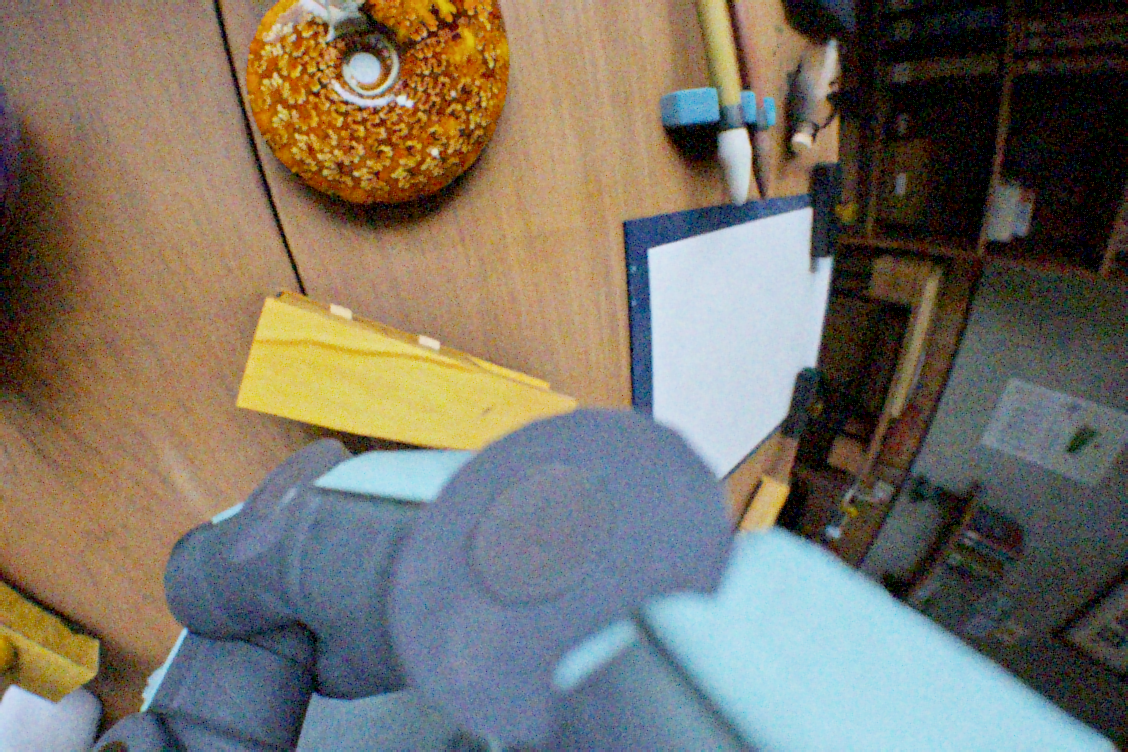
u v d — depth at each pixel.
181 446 0.105
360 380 0.104
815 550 1.364
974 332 0.930
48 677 0.072
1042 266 0.574
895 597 1.342
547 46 0.131
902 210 0.873
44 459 0.078
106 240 0.077
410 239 0.130
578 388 0.199
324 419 0.101
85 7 0.053
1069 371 0.688
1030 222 0.682
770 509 0.403
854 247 1.218
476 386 0.126
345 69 0.088
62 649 0.076
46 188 0.063
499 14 0.101
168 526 0.107
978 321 0.909
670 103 0.165
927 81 0.677
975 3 0.503
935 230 0.936
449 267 0.142
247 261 0.103
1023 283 0.754
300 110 0.084
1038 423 0.797
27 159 0.058
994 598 0.996
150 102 0.073
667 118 0.171
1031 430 0.820
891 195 0.886
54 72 0.055
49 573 0.083
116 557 0.097
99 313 0.081
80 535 0.088
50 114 0.058
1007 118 0.575
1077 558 0.711
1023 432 0.845
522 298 0.164
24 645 0.066
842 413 1.225
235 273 0.102
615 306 0.196
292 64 0.078
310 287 0.117
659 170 0.184
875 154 0.843
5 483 0.071
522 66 0.129
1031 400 0.806
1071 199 0.569
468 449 0.132
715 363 0.264
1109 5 0.322
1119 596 0.575
